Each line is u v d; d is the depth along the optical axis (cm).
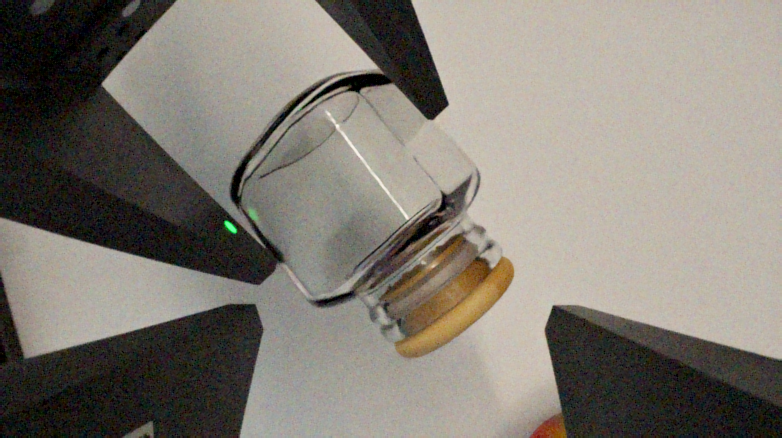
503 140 29.0
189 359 7.5
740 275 27.4
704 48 29.0
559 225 28.3
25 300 29.4
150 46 30.7
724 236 27.7
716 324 27.2
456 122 29.2
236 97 30.0
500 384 27.5
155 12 11.4
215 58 30.4
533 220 28.4
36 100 8.7
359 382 27.9
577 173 28.6
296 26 30.3
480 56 29.6
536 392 27.4
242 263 12.6
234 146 29.7
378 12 9.8
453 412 27.5
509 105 29.2
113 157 10.2
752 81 28.6
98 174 9.0
